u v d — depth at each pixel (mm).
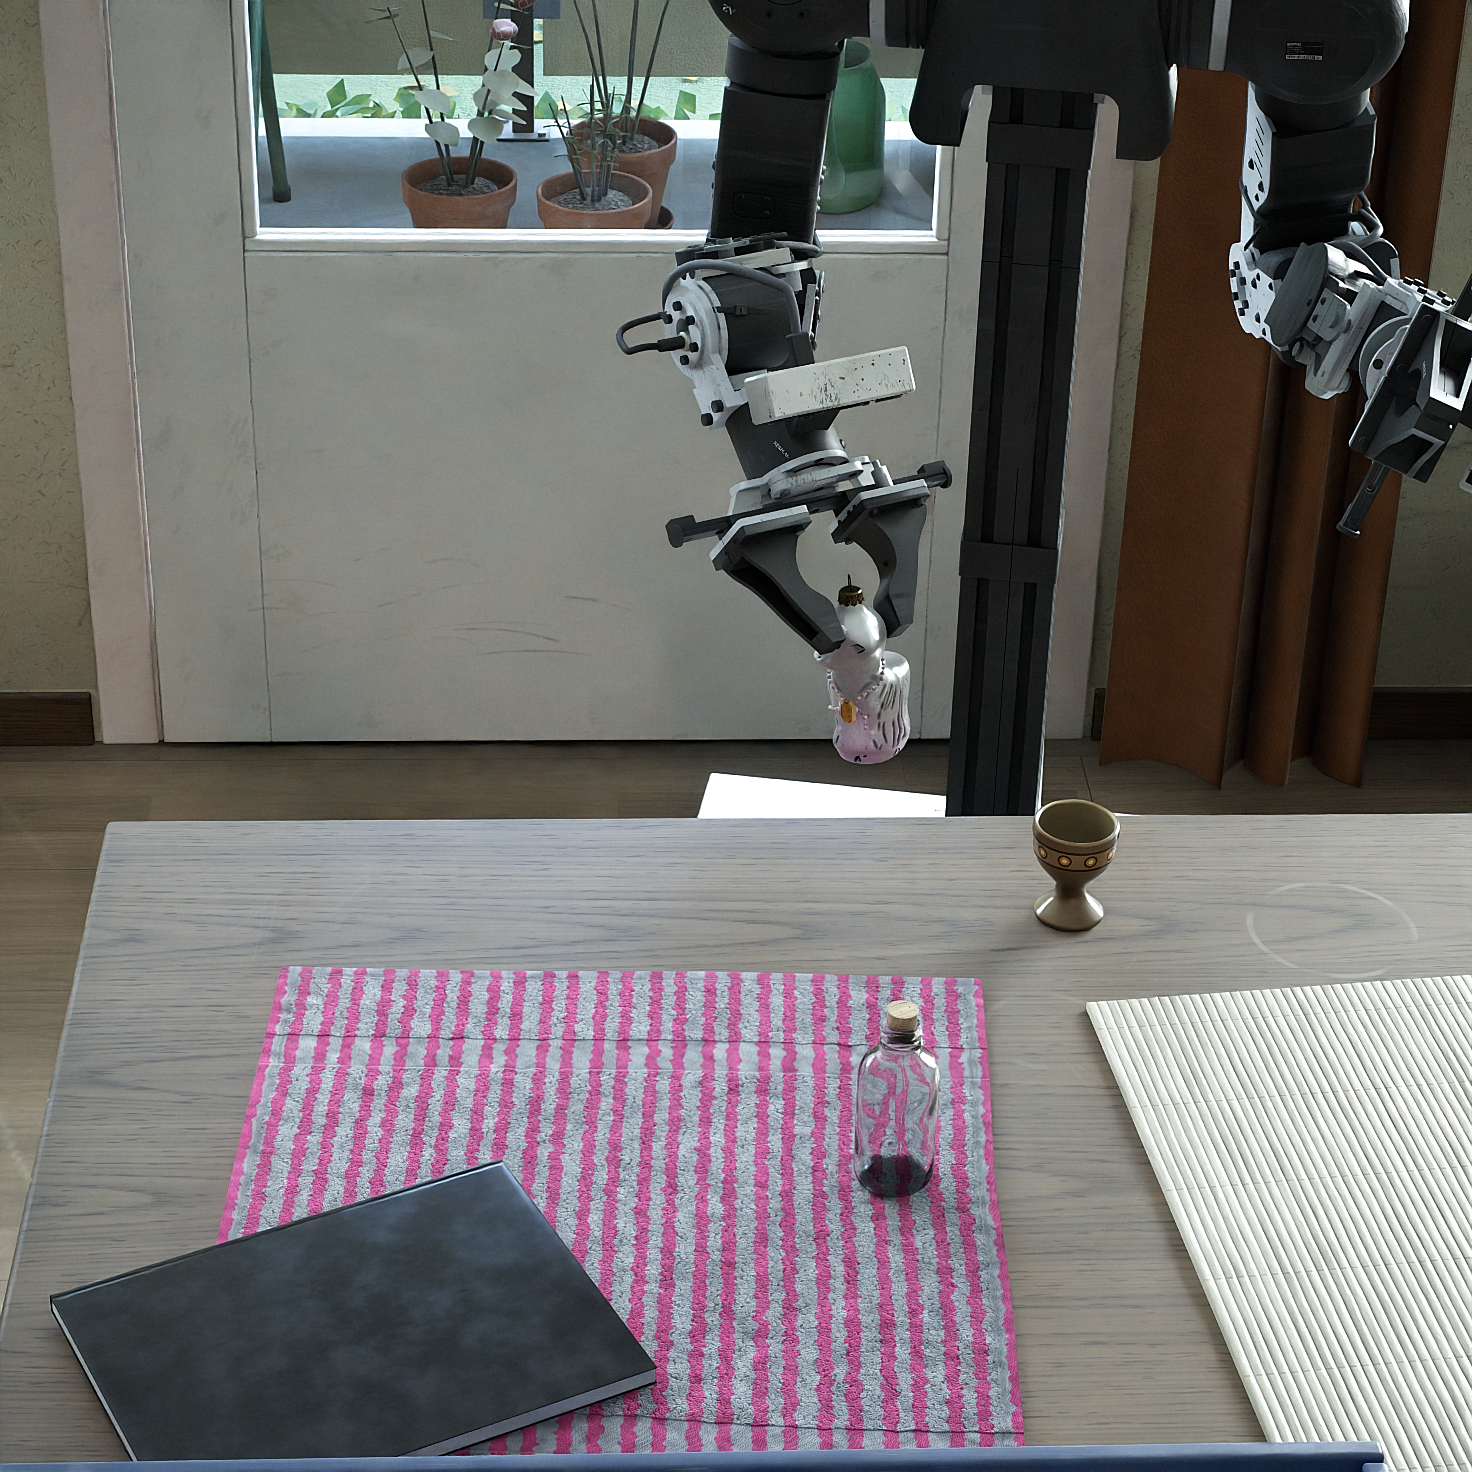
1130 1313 1553
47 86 3053
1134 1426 1486
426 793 3350
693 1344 1520
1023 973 1791
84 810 3306
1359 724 3264
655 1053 1713
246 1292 1528
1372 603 3196
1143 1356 1527
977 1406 1489
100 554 3303
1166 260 3049
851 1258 1576
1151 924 1835
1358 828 1926
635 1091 1685
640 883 1857
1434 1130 1673
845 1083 1695
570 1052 1712
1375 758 3456
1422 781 3419
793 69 1953
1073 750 3455
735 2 1921
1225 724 3249
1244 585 3193
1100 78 1906
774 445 1792
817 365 1748
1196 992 1779
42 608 3340
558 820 1912
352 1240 1562
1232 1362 1525
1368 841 1915
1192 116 2983
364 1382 1478
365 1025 1728
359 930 1810
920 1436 1472
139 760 3391
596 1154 1639
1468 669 3462
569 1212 1600
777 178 1985
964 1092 1691
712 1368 1507
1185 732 3300
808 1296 1551
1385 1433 1480
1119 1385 1509
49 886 3187
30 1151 2835
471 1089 1683
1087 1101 1693
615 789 3365
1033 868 1881
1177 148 2993
